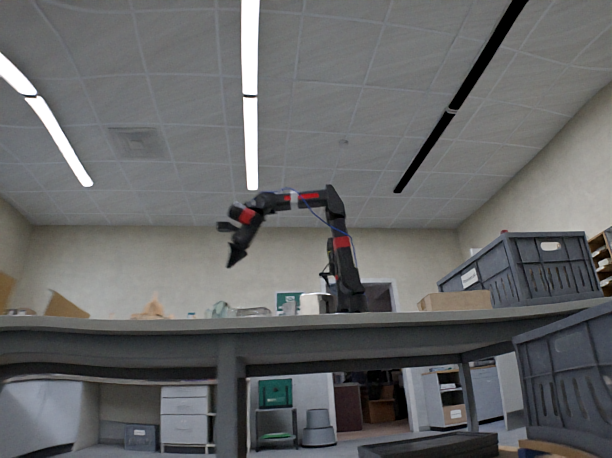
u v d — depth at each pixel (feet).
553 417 2.474
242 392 6.019
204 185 14.450
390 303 29.725
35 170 12.377
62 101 9.578
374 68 9.737
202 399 12.717
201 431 12.245
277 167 13.628
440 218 18.696
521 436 9.376
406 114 11.465
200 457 11.297
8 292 4.212
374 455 4.877
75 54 8.220
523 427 10.955
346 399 18.847
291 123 11.499
